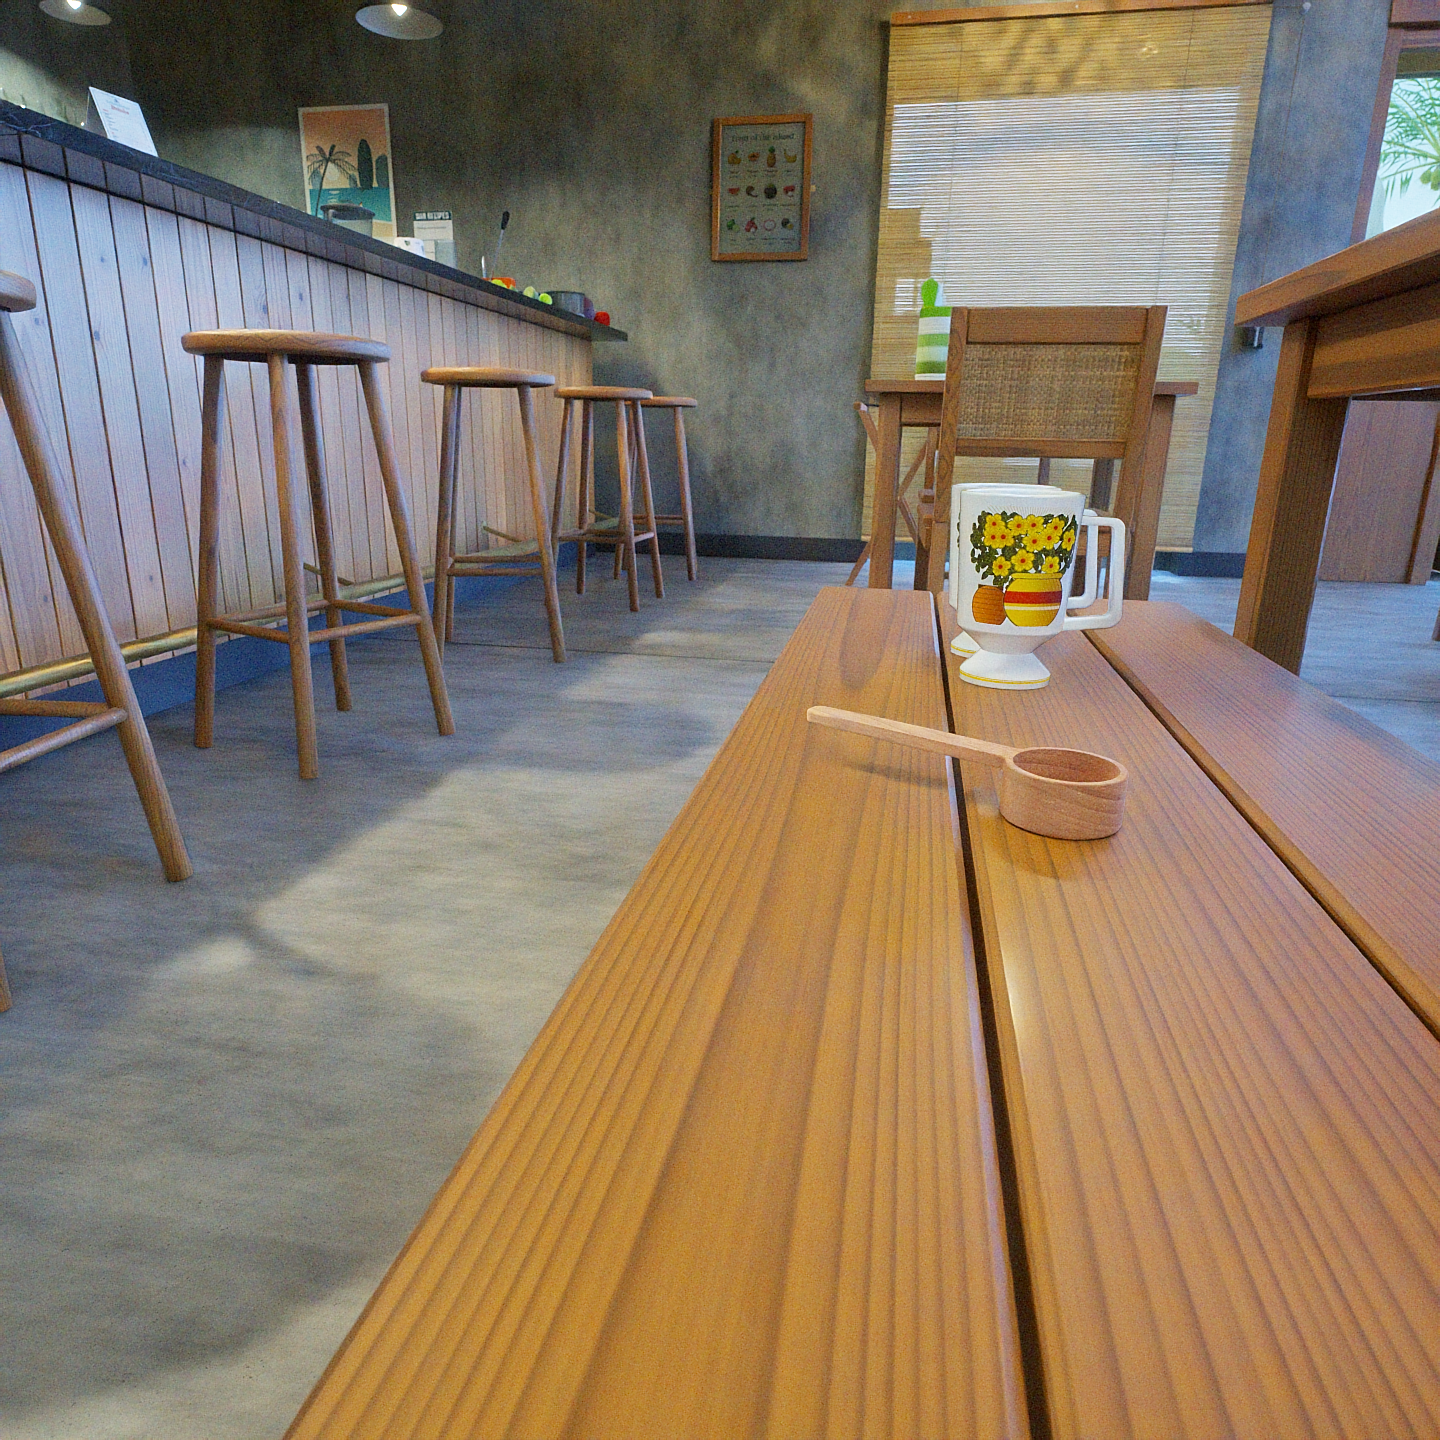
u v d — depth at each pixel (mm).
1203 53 4065
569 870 1399
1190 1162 222
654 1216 204
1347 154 4109
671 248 4739
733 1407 164
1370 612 3728
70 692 1914
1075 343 1924
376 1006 1060
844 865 374
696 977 294
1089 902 347
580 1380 168
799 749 512
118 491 1994
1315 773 489
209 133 5031
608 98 4614
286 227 2223
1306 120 4105
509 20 4607
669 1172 216
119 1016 1034
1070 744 529
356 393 2821
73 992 1076
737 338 4791
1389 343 721
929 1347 175
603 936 321
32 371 1782
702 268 4736
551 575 2614
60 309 1831
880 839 399
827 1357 173
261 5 4810
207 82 4963
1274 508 901
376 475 2949
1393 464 4430
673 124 4589
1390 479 4449
